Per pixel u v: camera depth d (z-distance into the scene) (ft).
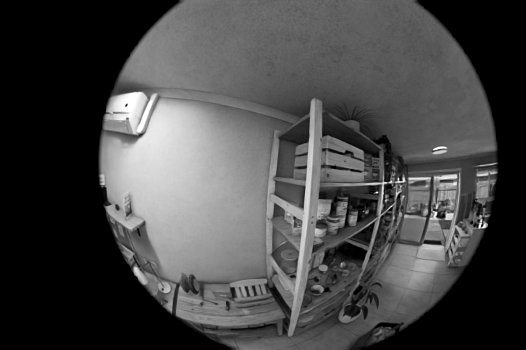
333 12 0.454
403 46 0.520
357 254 3.216
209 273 1.402
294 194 3.069
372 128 3.177
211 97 1.966
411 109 1.688
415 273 1.951
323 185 1.405
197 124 1.851
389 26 0.357
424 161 5.944
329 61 1.251
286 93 2.147
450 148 2.404
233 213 2.169
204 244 1.615
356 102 2.135
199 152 1.880
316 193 1.326
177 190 1.499
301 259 1.167
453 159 3.286
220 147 2.157
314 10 0.466
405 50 0.560
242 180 2.379
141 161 0.889
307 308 1.094
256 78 1.678
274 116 2.906
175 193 1.458
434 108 1.212
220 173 2.121
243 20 0.525
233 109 2.336
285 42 0.972
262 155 2.687
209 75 1.350
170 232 1.152
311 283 2.037
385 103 1.874
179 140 1.597
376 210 2.867
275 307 1.133
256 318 0.651
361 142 2.544
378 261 3.580
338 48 0.985
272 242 2.562
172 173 1.464
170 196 1.366
